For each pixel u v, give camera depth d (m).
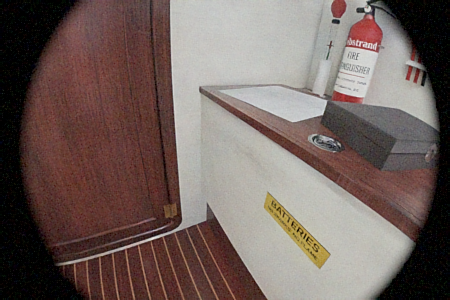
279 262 0.365
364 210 0.198
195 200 0.797
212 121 0.533
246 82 0.646
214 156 0.569
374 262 0.190
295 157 0.281
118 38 0.406
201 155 0.679
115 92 0.460
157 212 0.710
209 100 0.525
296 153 0.270
